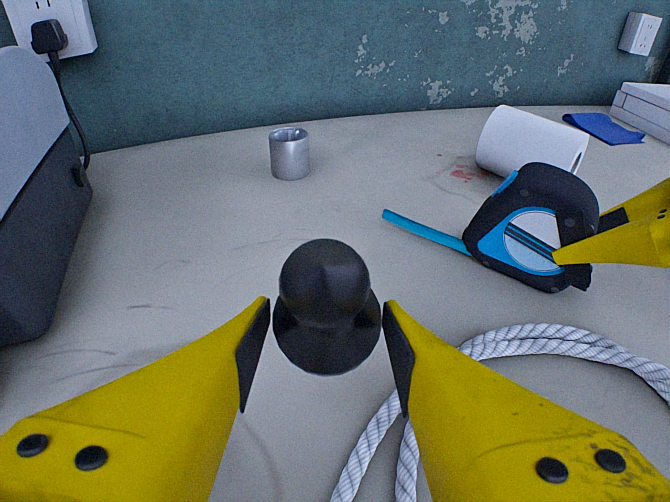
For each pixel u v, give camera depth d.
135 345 0.219
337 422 0.186
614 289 0.265
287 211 0.342
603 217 0.241
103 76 0.408
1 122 0.186
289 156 0.370
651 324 0.235
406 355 0.082
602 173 0.438
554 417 0.051
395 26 0.498
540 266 0.250
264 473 0.163
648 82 0.760
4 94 0.191
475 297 0.259
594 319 0.241
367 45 0.504
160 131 0.481
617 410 0.184
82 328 0.227
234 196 0.362
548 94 0.678
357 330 0.114
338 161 0.428
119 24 0.378
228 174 0.399
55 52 0.329
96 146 0.458
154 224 0.323
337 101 0.546
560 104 0.706
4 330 0.192
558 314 0.245
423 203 0.358
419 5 0.488
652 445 0.164
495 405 0.056
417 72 0.558
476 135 0.513
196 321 0.237
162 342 0.222
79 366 0.203
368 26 0.486
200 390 0.061
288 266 0.085
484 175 0.412
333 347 0.112
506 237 0.256
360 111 0.570
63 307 0.240
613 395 0.192
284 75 0.494
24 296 0.192
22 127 0.213
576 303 0.254
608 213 0.237
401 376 0.086
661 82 0.731
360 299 0.084
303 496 0.156
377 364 0.215
